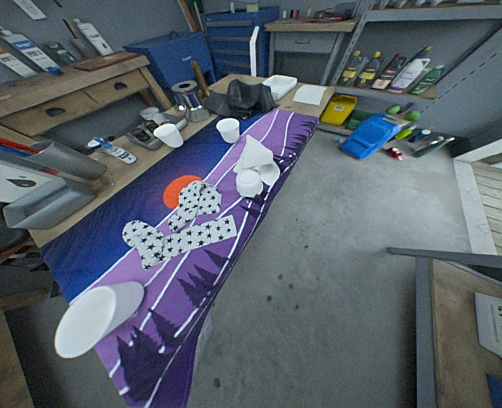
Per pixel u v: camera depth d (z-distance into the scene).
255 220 0.270
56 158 0.283
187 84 0.422
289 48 1.105
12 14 0.727
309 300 0.756
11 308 0.747
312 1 1.011
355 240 0.911
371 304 0.729
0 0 0.690
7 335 0.641
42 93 0.682
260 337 0.689
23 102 0.652
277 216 1.044
